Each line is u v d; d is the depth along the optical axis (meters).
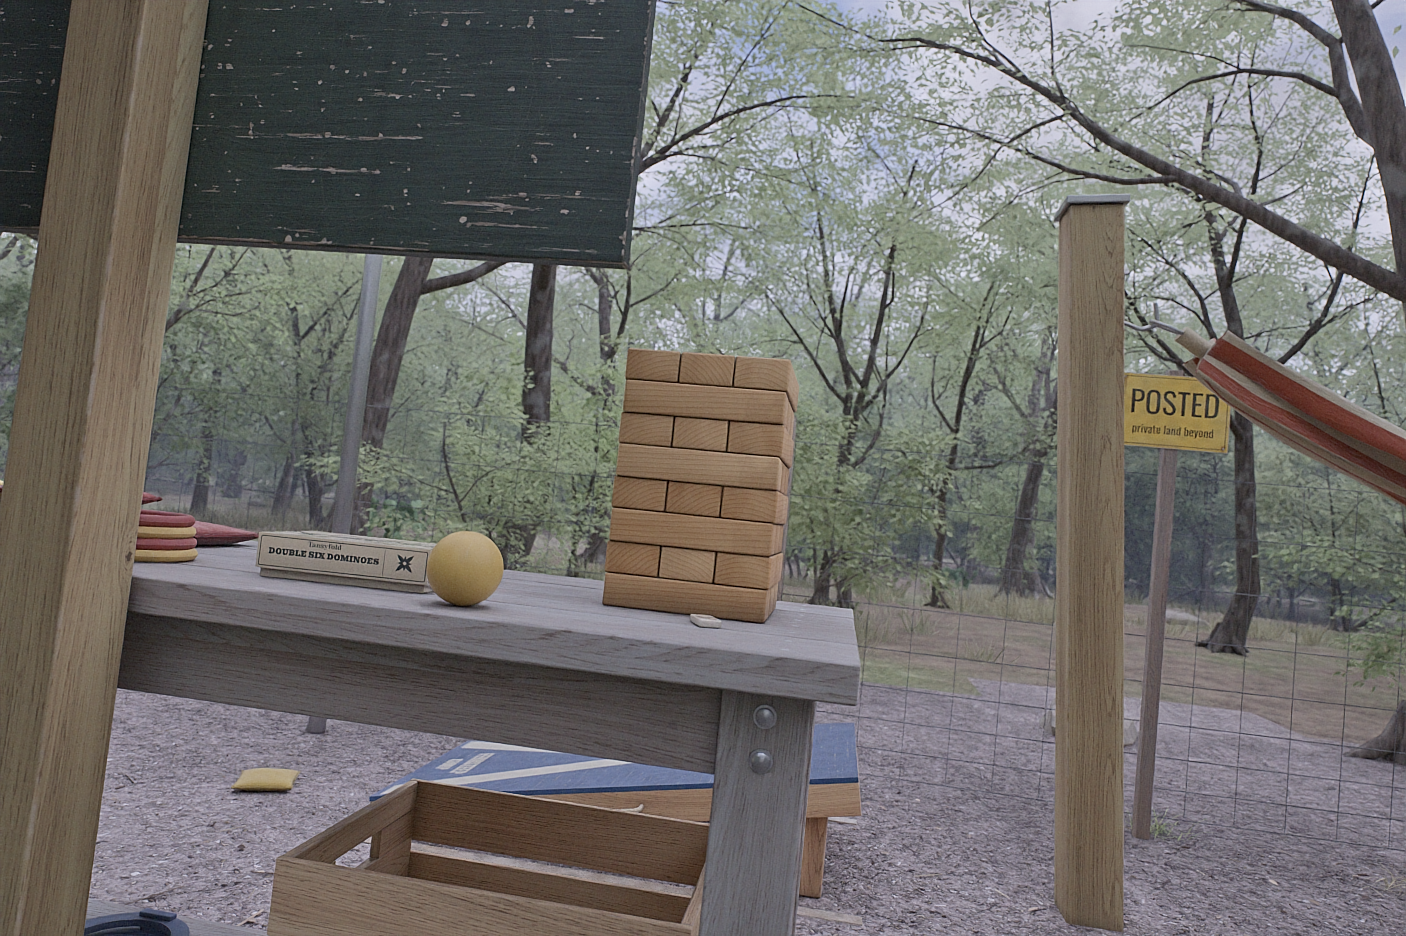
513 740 0.888
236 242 0.907
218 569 1.028
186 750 2.786
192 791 2.443
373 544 0.994
